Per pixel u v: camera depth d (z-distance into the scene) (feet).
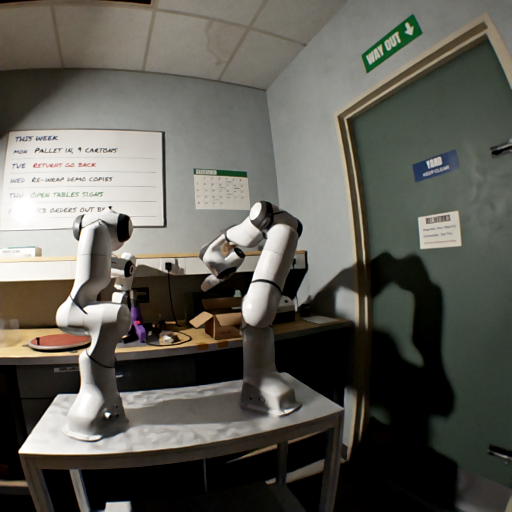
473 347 2.776
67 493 3.801
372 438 4.320
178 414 2.775
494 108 2.270
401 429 3.745
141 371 3.718
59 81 5.567
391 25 3.189
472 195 2.802
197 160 6.473
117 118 5.956
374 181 4.482
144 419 2.657
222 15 4.534
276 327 4.712
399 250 4.064
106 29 4.625
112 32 4.739
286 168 6.637
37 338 3.435
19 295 5.106
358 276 4.617
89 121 5.756
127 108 6.040
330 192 5.211
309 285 5.975
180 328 5.113
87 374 2.519
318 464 4.546
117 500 3.797
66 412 2.704
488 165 2.521
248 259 5.574
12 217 5.118
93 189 5.680
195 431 2.415
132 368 3.684
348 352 4.787
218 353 4.119
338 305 5.093
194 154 6.461
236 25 4.807
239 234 3.791
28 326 5.116
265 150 7.065
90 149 5.700
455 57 2.587
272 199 7.009
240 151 6.836
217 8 4.346
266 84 6.935
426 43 2.732
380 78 3.681
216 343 3.923
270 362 2.935
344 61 4.356
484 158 2.559
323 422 2.480
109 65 5.781
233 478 4.445
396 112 3.819
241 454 4.236
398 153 3.919
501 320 2.425
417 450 3.349
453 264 3.143
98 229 2.765
